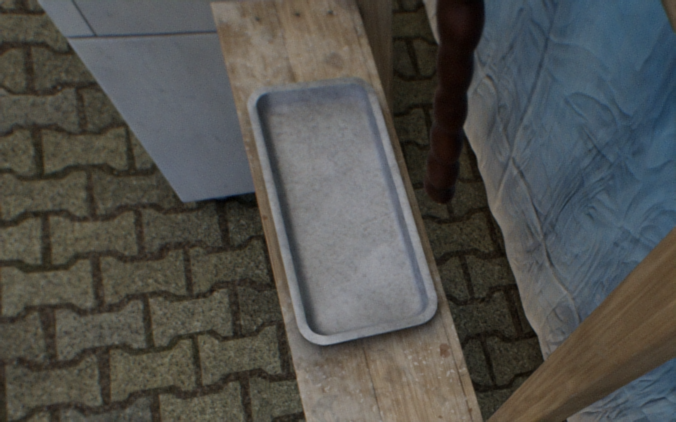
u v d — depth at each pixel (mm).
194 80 965
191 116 1035
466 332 1368
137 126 1026
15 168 1320
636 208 792
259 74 722
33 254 1268
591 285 1005
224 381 1249
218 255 1332
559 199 1034
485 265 1430
